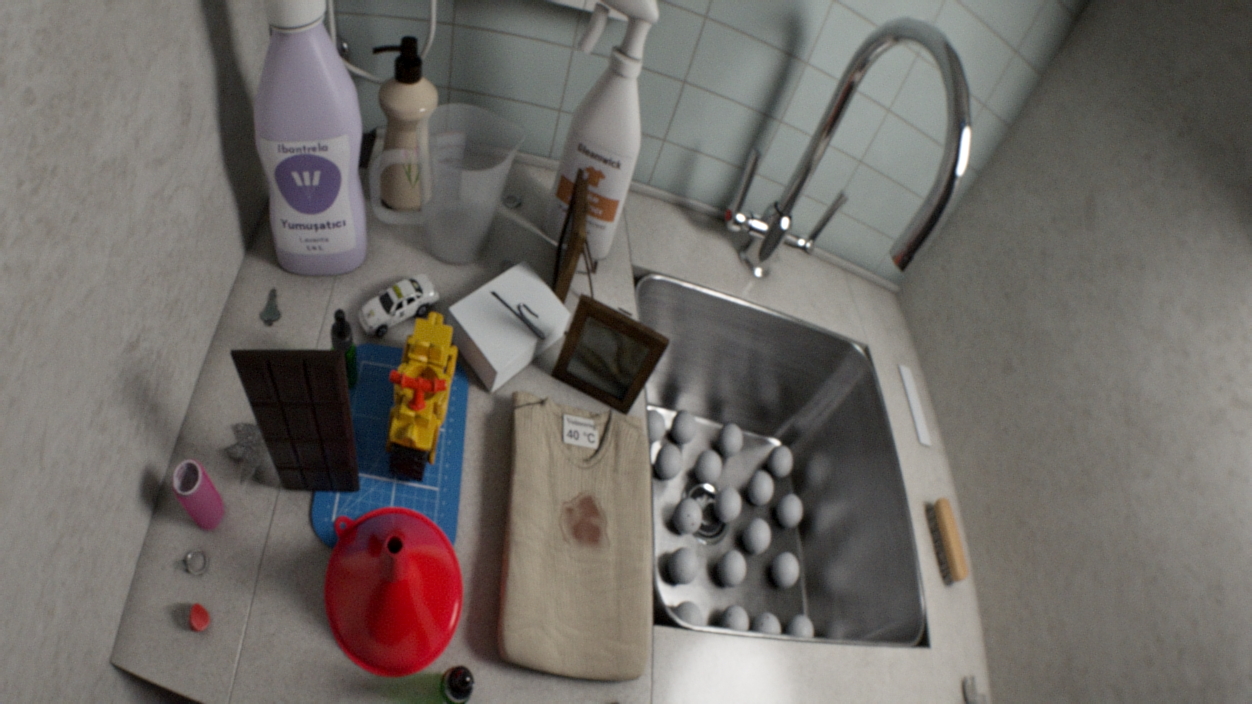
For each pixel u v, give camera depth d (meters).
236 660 0.391
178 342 0.458
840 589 0.520
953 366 0.445
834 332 0.536
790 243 0.527
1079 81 0.202
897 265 0.308
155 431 0.437
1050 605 0.250
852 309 0.553
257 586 0.418
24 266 0.252
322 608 0.410
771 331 0.567
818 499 0.599
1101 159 0.190
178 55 0.367
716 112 0.514
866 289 0.572
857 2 0.344
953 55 0.217
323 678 0.386
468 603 0.410
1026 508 0.303
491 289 0.510
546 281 0.558
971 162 0.379
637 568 0.393
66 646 0.327
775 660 0.370
